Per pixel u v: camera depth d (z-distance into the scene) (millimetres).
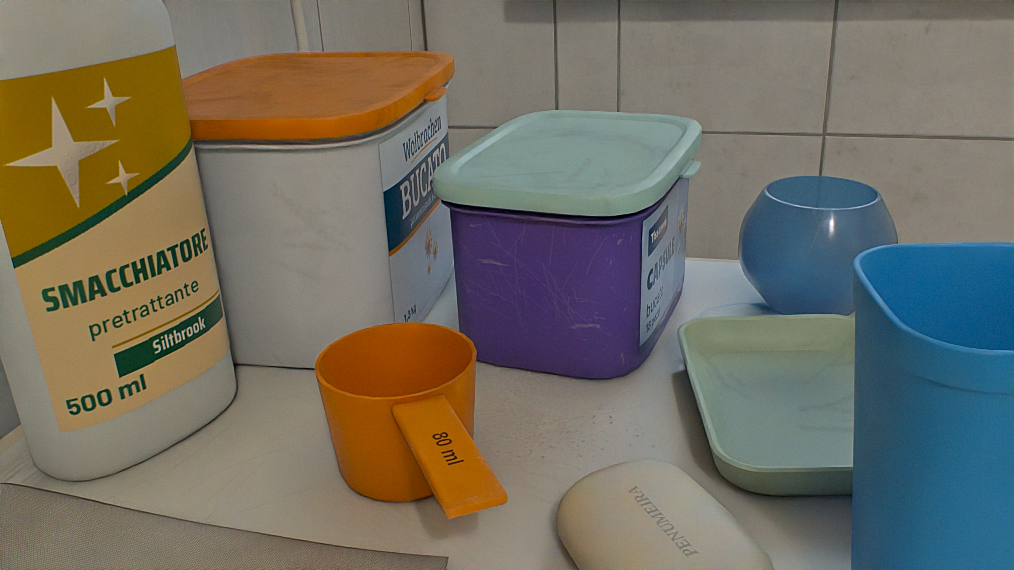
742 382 368
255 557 279
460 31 936
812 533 287
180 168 327
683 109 913
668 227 397
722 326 396
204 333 350
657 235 378
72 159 290
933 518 212
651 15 884
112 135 299
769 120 897
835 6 842
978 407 194
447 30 938
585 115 462
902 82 853
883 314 207
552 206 346
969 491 204
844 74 863
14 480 331
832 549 280
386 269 389
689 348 387
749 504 302
